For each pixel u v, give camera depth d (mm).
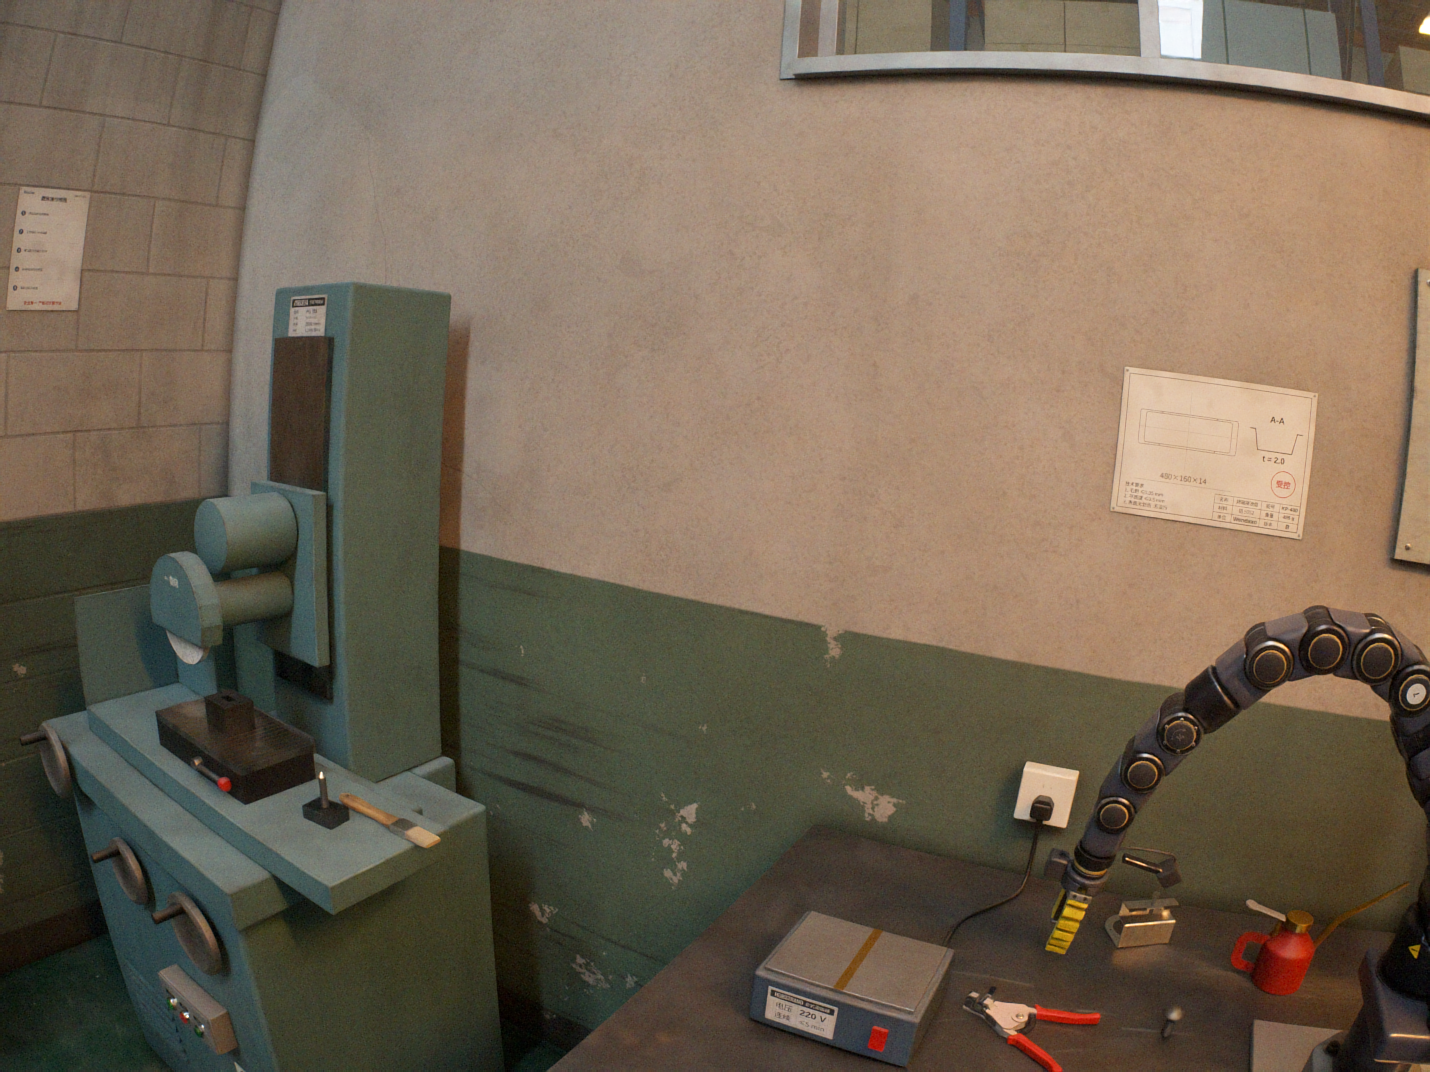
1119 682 1235
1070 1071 836
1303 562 1092
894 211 1315
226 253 2059
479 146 1672
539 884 1806
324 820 1152
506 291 1669
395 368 1541
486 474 1735
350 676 1535
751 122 1403
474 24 1656
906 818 1411
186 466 2064
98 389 1778
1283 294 1065
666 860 1641
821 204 1367
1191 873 1198
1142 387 1177
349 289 1417
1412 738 642
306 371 1467
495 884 1871
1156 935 1085
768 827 1531
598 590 1638
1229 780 1164
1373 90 927
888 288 1335
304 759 1273
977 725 1343
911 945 980
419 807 1368
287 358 1493
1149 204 1139
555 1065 827
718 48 1413
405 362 1561
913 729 1391
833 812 1470
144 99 1696
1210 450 1141
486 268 1688
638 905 1687
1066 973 1037
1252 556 1128
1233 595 1146
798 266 1397
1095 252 1186
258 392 2092
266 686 2212
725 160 1432
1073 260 1202
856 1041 875
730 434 1483
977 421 1297
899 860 1357
